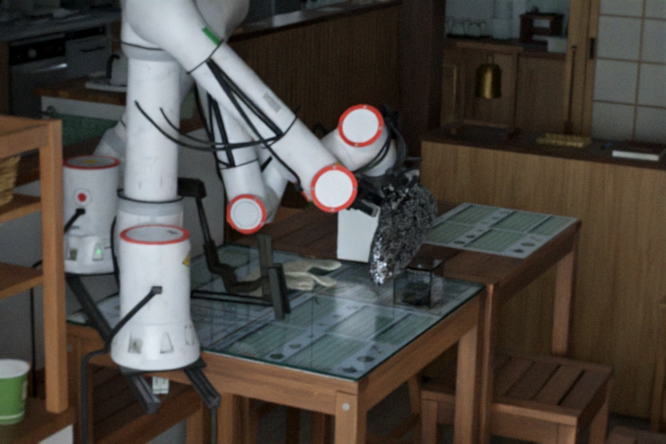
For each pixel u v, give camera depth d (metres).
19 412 2.536
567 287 3.596
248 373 2.589
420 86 5.229
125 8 2.385
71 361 2.759
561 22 7.677
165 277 2.405
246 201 2.870
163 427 3.240
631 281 4.950
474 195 5.137
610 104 5.988
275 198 2.964
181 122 3.849
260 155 2.966
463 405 3.060
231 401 3.323
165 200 2.531
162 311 2.419
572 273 3.585
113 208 2.941
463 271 3.136
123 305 2.441
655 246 4.885
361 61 7.333
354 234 3.054
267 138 2.399
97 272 2.934
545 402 3.266
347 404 2.507
